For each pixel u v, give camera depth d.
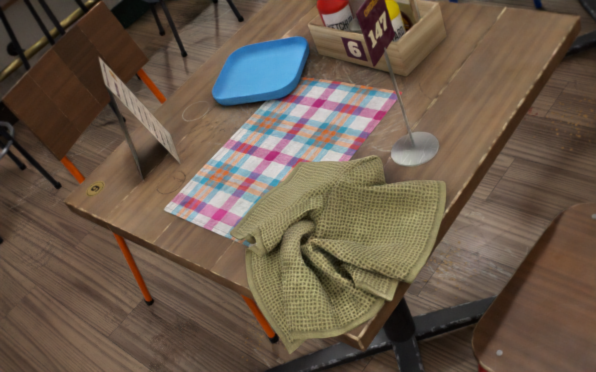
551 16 1.195
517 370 1.093
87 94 1.777
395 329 1.628
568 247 1.218
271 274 0.995
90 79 1.784
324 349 1.739
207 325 1.990
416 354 1.631
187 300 2.085
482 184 2.006
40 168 2.678
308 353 1.806
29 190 2.816
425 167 1.044
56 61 1.717
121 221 1.205
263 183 1.144
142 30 3.495
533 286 1.189
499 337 1.144
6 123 2.681
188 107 1.387
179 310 2.068
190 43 3.218
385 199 0.980
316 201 1.010
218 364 1.880
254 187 1.143
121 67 1.846
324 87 1.273
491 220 1.904
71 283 2.322
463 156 1.033
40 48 3.090
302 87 1.297
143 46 3.365
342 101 1.225
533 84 1.091
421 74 1.205
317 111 1.227
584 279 1.163
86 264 2.364
